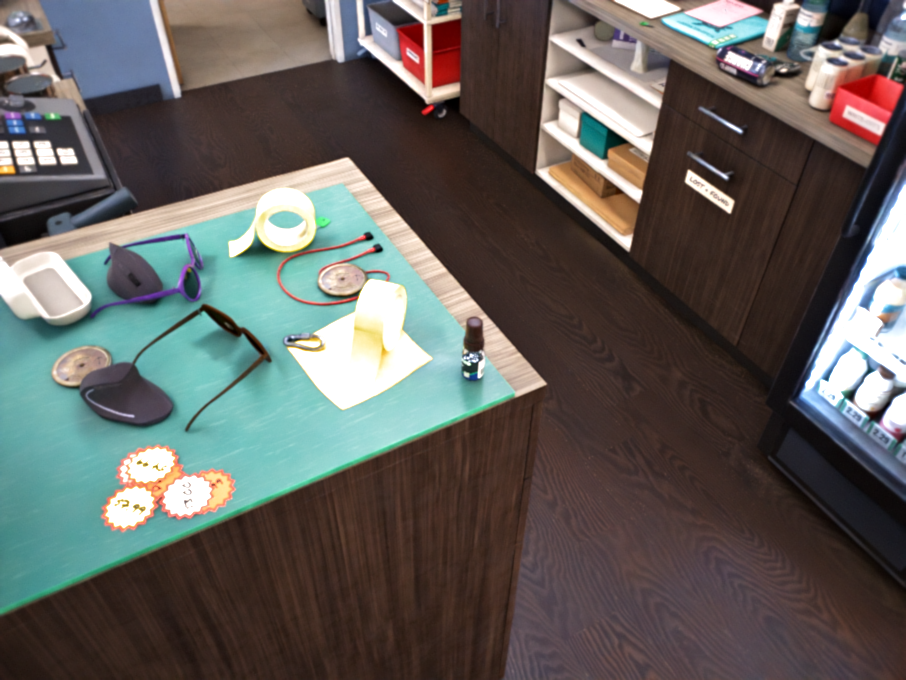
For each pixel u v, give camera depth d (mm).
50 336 1065
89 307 1092
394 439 938
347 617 1147
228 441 933
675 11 2434
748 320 2370
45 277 1153
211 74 4114
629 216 2917
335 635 1164
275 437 938
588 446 2292
